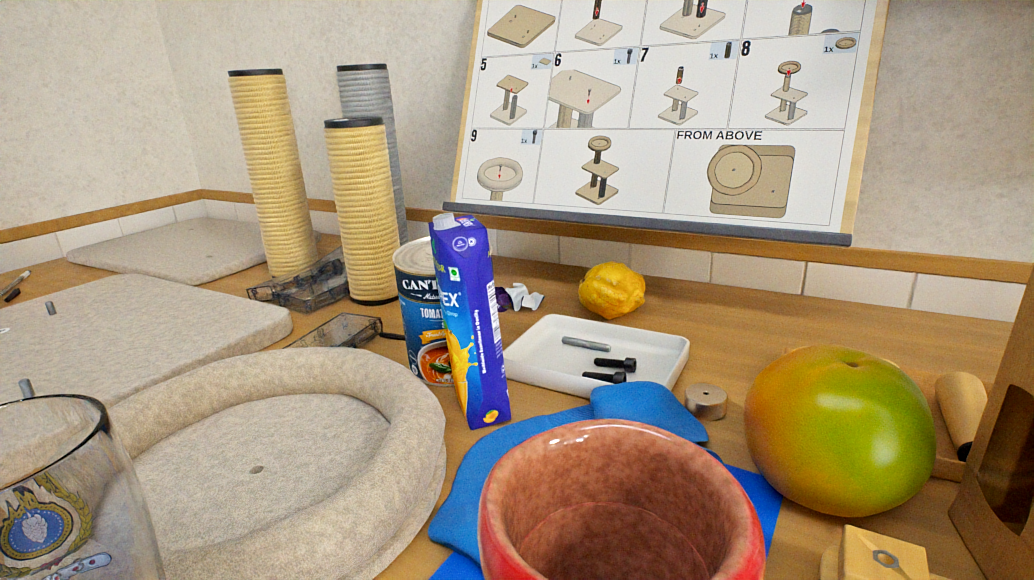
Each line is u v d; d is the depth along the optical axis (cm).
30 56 90.8
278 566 27.2
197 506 35.2
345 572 29.3
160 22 106.8
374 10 82.1
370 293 67.9
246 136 71.8
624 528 10.0
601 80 61.1
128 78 103.7
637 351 53.8
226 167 111.9
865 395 30.0
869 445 29.3
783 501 35.1
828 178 50.4
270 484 36.8
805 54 51.7
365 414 44.0
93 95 99.2
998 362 49.3
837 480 30.1
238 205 113.8
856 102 49.6
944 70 52.9
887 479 29.3
